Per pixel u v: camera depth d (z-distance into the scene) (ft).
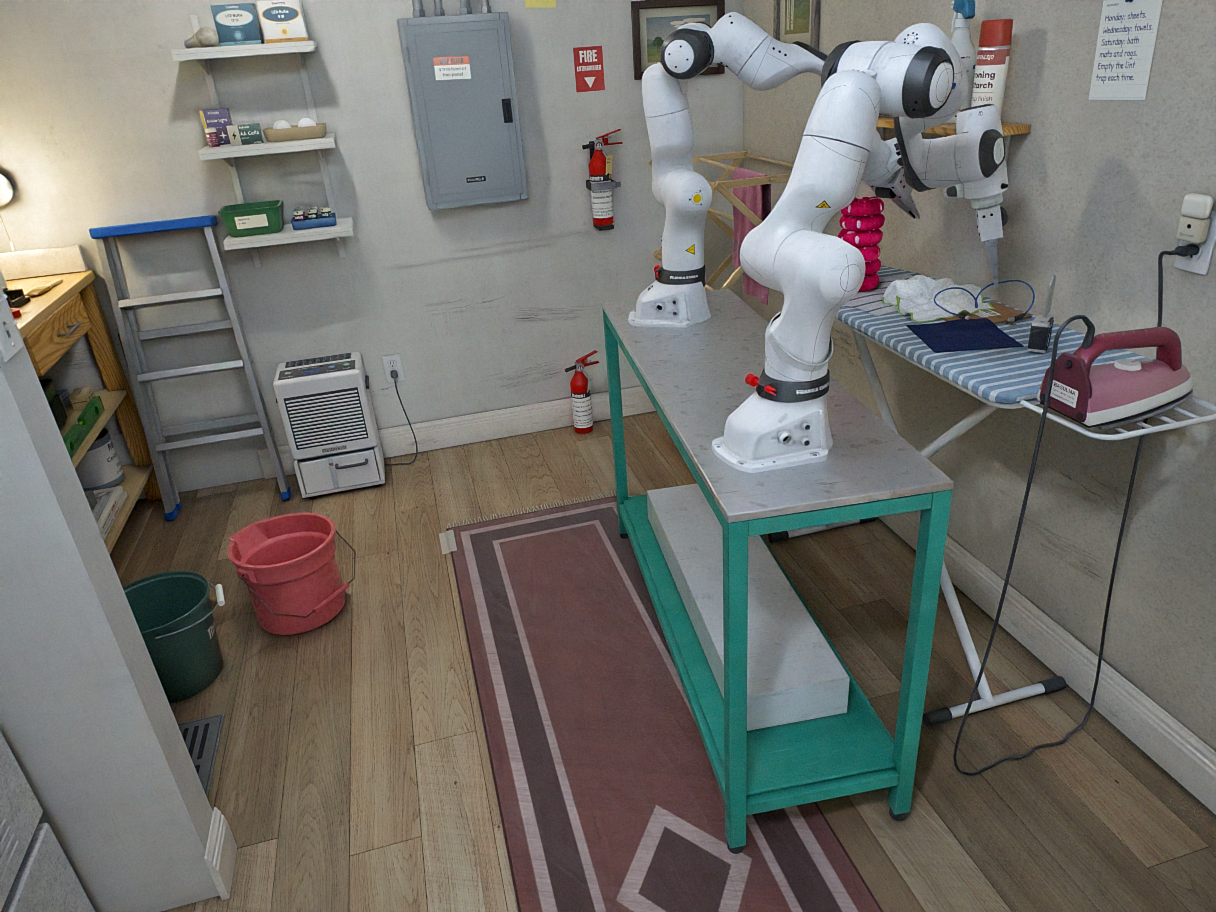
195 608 7.053
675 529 7.688
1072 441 6.302
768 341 4.746
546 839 5.739
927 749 6.256
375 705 7.063
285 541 8.440
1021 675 6.889
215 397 10.501
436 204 9.940
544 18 9.728
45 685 4.582
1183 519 5.479
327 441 10.168
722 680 6.096
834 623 7.641
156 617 7.636
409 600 8.391
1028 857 5.404
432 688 7.206
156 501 10.692
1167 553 5.649
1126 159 5.411
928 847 5.515
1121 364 4.669
